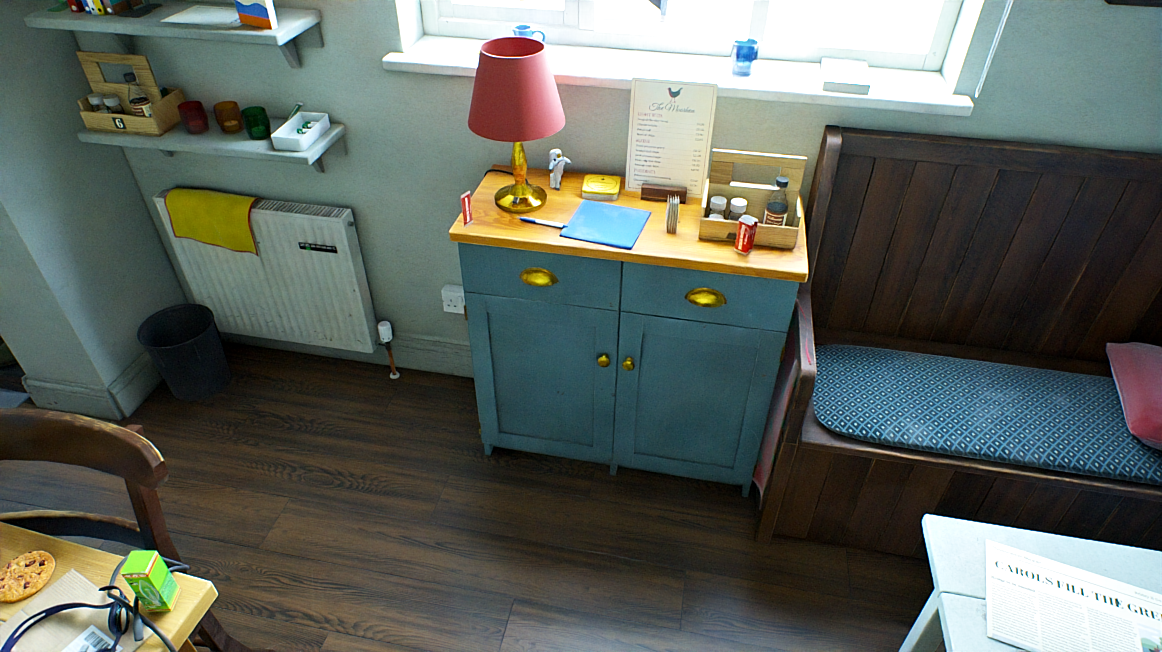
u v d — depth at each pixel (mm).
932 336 2097
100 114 2019
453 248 2311
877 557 2062
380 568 2026
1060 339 2018
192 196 2286
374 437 2409
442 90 1981
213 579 1997
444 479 2273
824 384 1916
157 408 2509
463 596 1961
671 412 2046
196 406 2517
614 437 2147
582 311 1873
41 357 2357
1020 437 1754
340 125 2097
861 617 1920
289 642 1858
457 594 1966
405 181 2189
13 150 1966
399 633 1879
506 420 2209
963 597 1147
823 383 1920
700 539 2106
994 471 1736
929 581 2004
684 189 1868
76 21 1826
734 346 1854
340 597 1957
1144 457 1708
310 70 2023
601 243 1730
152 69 2124
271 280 2430
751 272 1674
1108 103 1668
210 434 2416
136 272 2452
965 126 1763
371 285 2481
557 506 2195
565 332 1940
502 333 1988
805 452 1858
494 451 2364
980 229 1866
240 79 2085
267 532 2117
